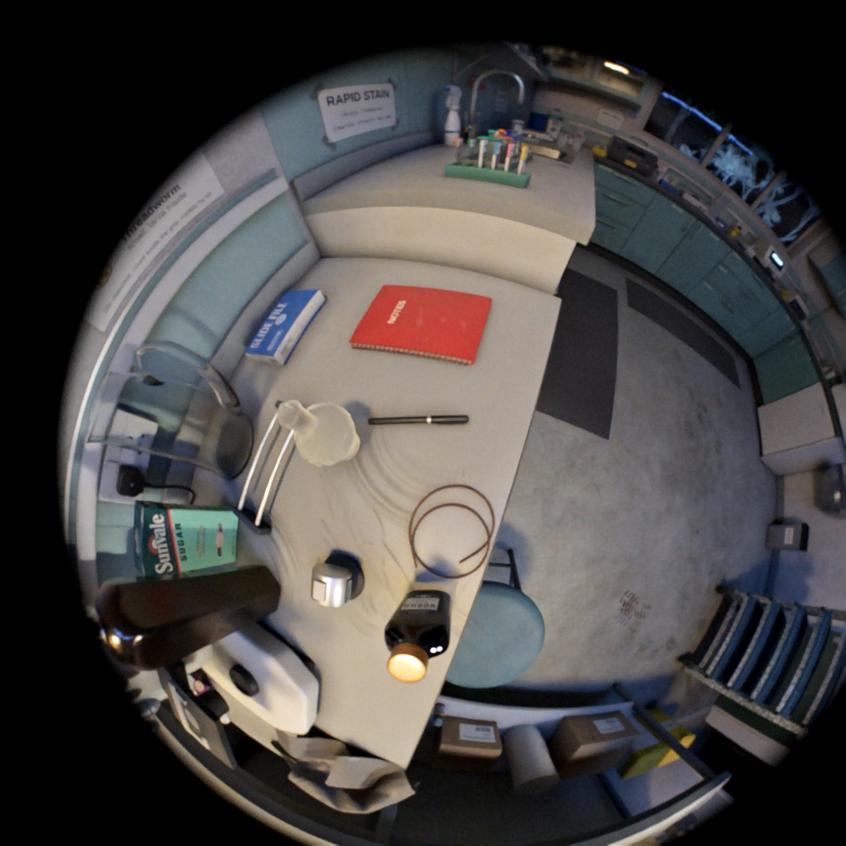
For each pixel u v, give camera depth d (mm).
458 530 289
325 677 223
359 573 261
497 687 858
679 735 481
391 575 270
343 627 247
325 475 285
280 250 262
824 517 641
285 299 297
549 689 869
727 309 1211
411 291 340
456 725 575
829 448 576
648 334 1353
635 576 1022
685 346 1399
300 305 295
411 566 275
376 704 223
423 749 562
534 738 549
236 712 150
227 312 230
